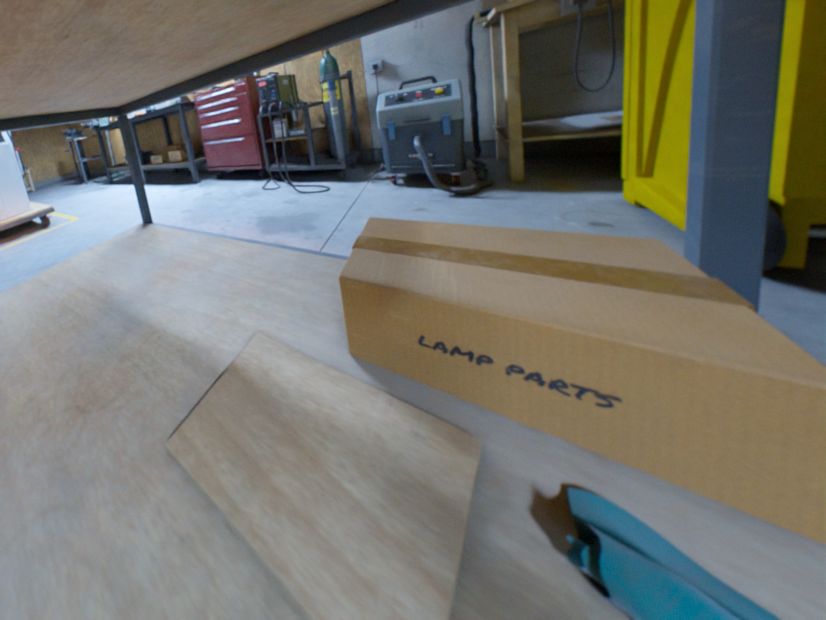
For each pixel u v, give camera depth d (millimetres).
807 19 529
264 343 472
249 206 1847
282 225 1444
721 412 220
